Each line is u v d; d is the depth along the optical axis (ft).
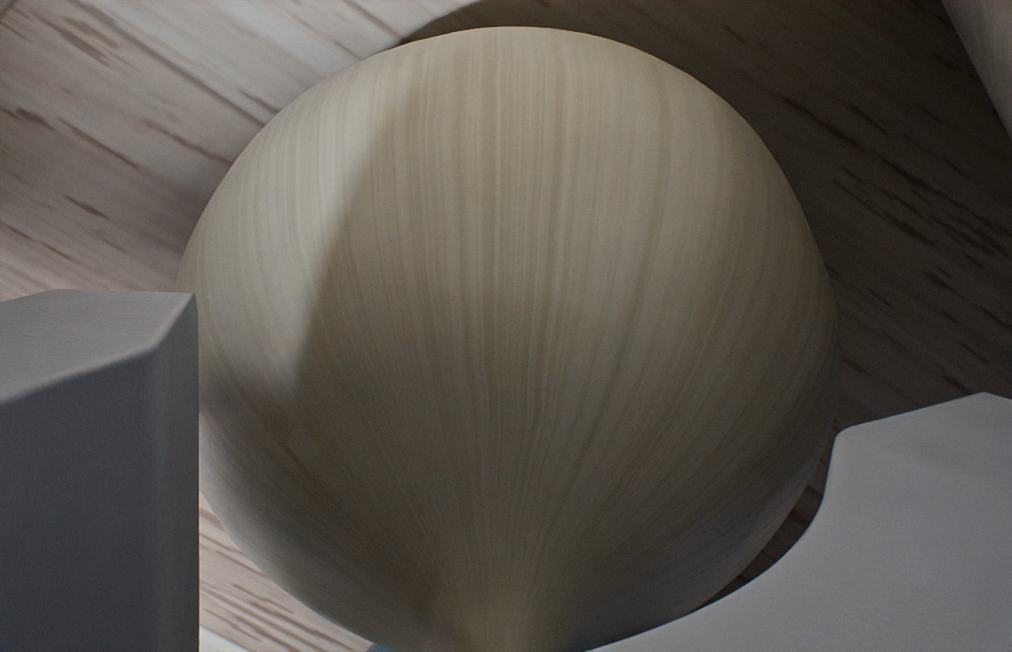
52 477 0.498
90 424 0.509
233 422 0.776
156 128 0.891
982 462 0.485
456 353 0.734
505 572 0.741
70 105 0.879
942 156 0.952
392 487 0.746
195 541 0.631
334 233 0.752
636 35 0.894
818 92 0.923
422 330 0.736
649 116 0.768
